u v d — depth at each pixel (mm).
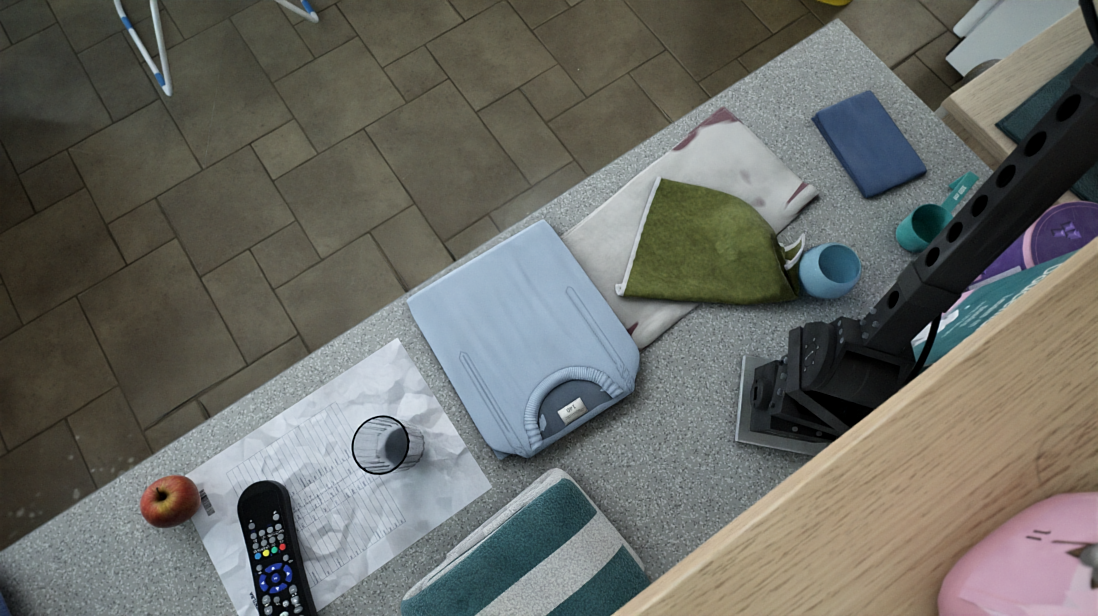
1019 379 307
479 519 686
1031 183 385
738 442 707
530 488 679
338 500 693
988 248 426
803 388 568
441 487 696
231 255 1743
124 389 1636
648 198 795
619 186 802
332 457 707
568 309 735
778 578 283
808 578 282
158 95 1899
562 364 715
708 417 715
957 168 804
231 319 1688
